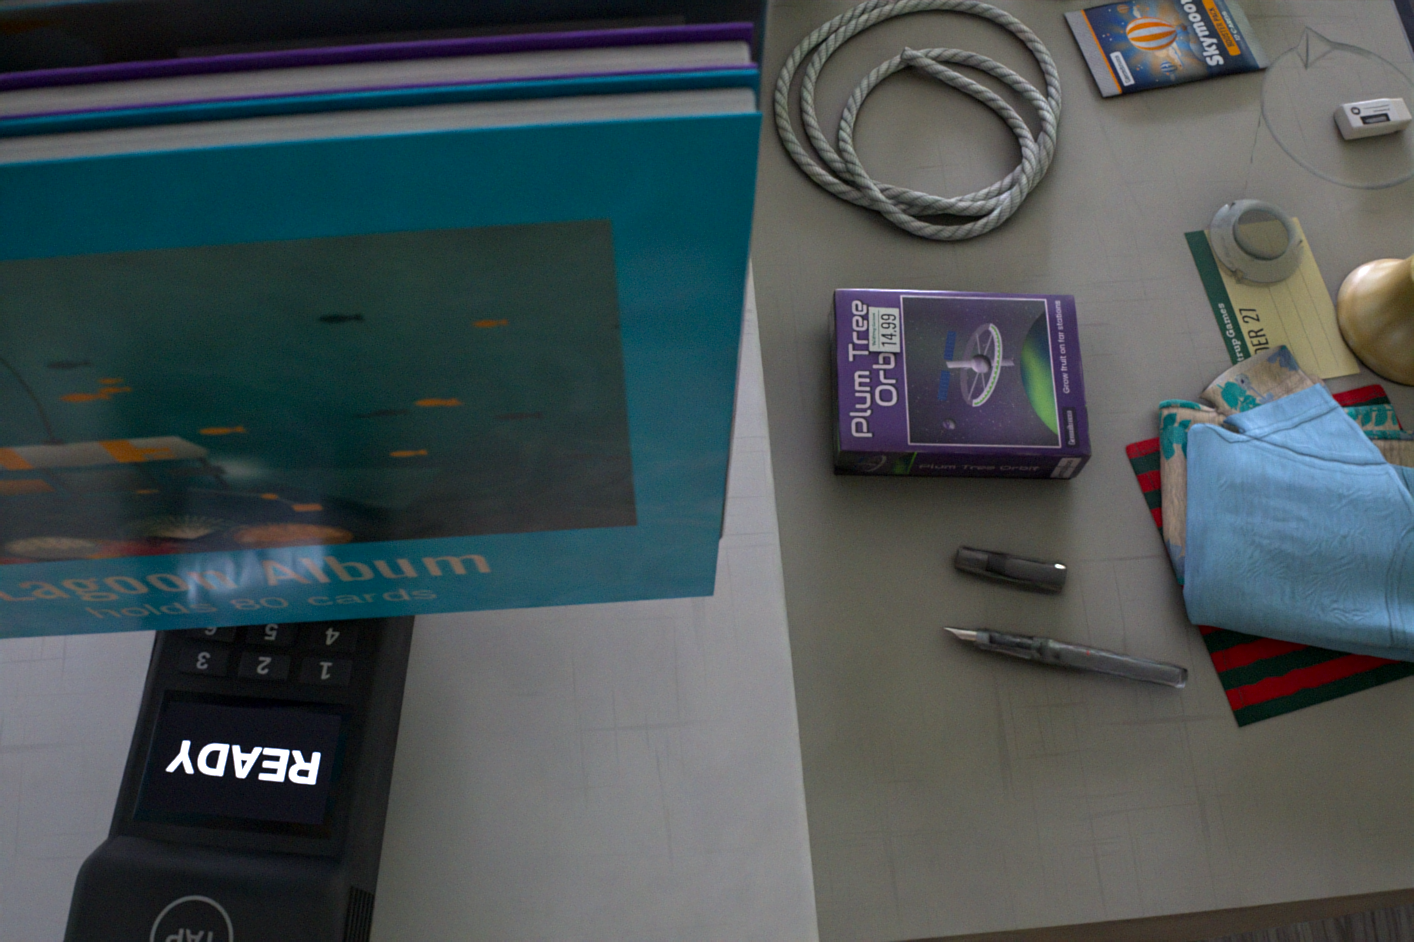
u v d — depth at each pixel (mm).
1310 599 657
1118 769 647
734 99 164
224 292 191
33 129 161
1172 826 636
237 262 184
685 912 420
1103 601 680
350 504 280
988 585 683
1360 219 772
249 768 398
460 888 422
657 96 164
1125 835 635
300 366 216
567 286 198
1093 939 857
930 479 705
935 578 684
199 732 403
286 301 195
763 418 487
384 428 243
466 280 194
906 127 792
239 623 364
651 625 456
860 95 792
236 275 187
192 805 392
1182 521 685
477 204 175
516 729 442
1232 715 657
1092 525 696
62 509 270
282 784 396
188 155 159
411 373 222
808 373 728
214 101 161
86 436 236
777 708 446
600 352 220
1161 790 643
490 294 198
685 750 440
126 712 443
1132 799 641
